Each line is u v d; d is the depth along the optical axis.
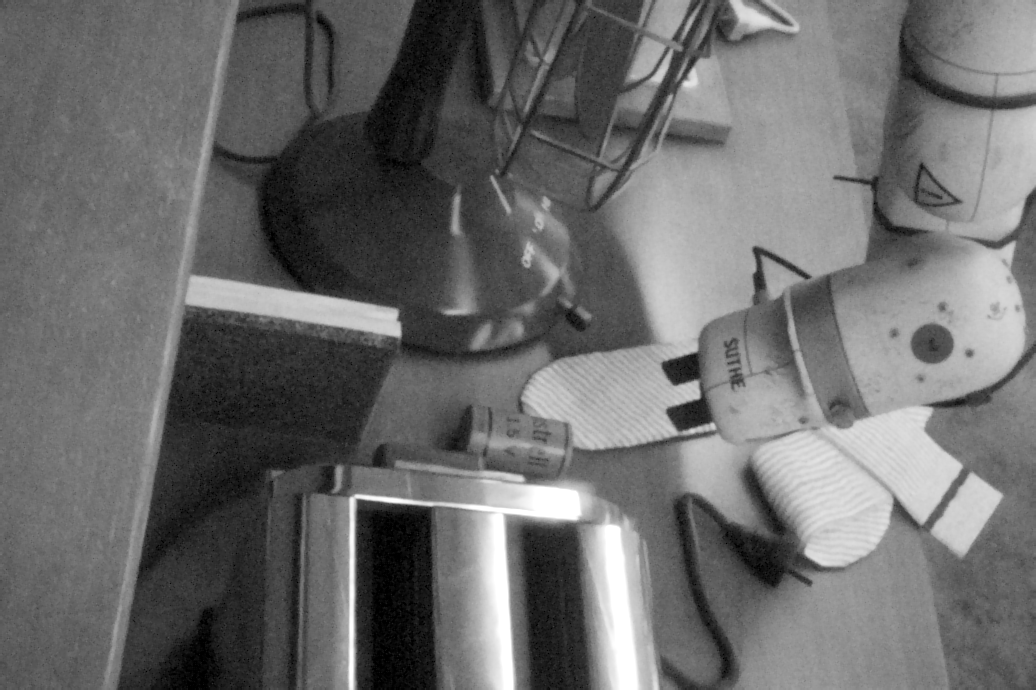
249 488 0.826
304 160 0.945
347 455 0.862
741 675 0.855
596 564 0.642
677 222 1.056
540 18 1.086
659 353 0.972
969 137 0.734
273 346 0.794
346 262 0.908
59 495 0.323
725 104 1.119
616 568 0.644
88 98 0.390
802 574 0.885
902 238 0.835
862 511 0.941
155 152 0.386
